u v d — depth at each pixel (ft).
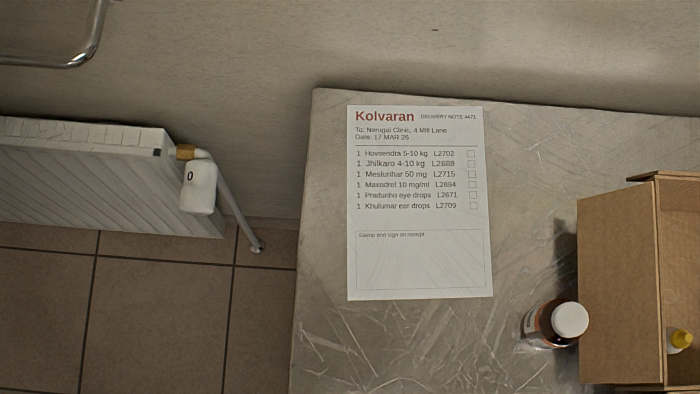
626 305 2.288
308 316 2.414
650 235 2.278
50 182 3.467
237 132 3.400
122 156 3.017
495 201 2.662
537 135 2.775
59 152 2.986
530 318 2.434
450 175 2.660
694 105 2.994
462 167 2.678
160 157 3.017
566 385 2.492
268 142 3.533
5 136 2.909
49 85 2.875
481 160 2.700
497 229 2.630
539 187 2.710
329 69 2.706
